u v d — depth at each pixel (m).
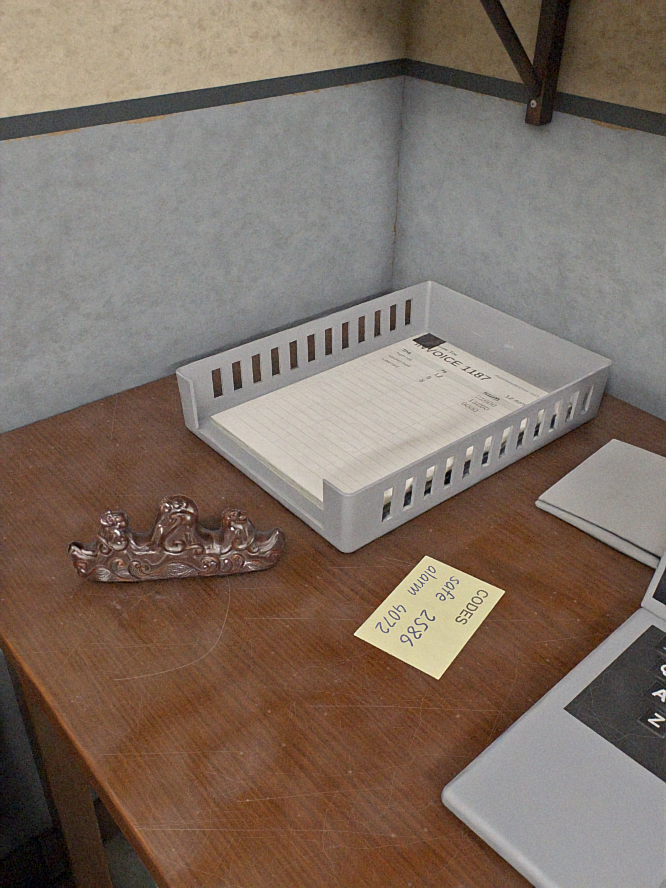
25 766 1.090
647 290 0.842
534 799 0.492
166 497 0.634
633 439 0.833
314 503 0.734
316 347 0.912
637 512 0.721
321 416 0.835
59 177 0.779
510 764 0.511
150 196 0.847
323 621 0.626
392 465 0.768
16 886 1.172
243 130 0.882
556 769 0.509
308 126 0.933
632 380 0.893
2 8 0.690
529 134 0.884
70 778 1.012
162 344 0.935
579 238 0.882
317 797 0.509
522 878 0.470
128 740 0.540
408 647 0.606
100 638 0.610
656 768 0.510
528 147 0.891
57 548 0.690
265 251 0.971
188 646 0.605
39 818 1.152
